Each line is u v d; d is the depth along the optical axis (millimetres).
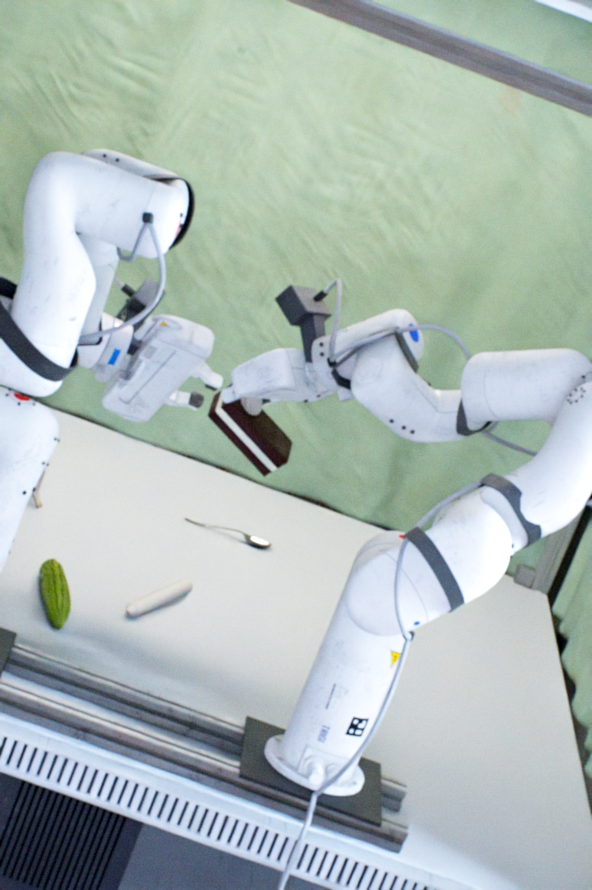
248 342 4138
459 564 2863
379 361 3183
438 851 3070
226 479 4144
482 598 4052
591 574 3993
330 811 3006
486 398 3085
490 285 4106
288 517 4076
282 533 3989
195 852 3975
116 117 4043
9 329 2868
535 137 4030
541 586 4196
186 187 2990
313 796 2961
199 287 4100
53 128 4040
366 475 4179
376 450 4167
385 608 2886
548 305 4102
